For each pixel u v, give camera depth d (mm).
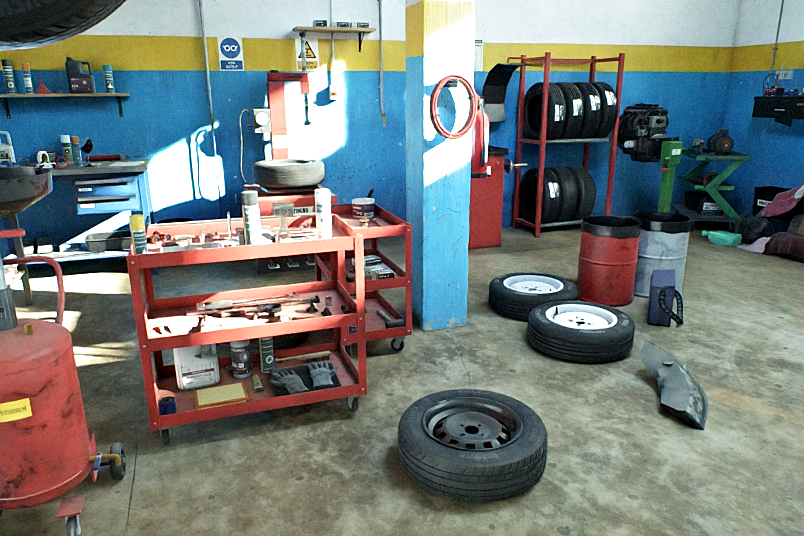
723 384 2972
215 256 2301
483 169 3597
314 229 2825
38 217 5004
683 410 2595
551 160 6423
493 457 2100
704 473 2284
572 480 2251
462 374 3103
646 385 2969
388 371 3144
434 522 2038
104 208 4631
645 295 4201
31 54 4686
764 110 6149
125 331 3708
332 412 2745
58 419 1894
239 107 5277
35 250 4881
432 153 3382
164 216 5320
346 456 2412
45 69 4742
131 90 4973
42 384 1833
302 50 5091
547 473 2293
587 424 2627
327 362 2982
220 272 4916
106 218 5173
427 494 2180
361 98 5598
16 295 4397
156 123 5100
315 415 2721
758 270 4834
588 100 5735
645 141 5923
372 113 5669
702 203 6157
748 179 6773
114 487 2235
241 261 5233
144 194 4696
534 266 5002
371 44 5496
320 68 5408
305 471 2319
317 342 3518
